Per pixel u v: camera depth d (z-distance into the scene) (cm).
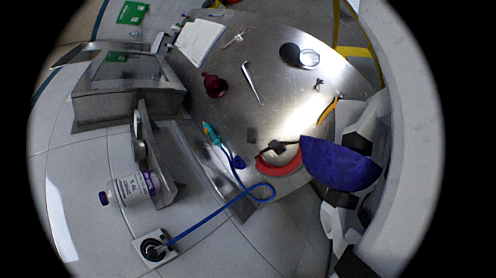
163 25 102.5
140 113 29.3
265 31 28.9
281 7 74.6
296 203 66.2
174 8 84.6
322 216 15.0
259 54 32.9
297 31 23.0
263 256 32.0
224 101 45.3
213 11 38.5
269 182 39.8
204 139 54.7
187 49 53.3
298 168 26.7
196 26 46.1
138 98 33.3
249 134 40.0
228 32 37.2
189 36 50.9
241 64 37.7
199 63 48.9
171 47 65.7
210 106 50.3
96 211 13.0
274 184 38.7
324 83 23.9
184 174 39.1
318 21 59.8
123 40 76.8
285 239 42.4
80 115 16.0
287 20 79.4
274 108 34.4
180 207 30.9
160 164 23.9
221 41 40.3
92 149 19.9
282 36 26.4
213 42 42.0
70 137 13.2
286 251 37.6
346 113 9.6
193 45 49.7
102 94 20.2
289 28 24.0
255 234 37.9
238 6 104.4
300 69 26.9
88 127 20.5
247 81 36.5
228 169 50.3
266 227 42.6
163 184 23.1
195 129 55.4
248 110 39.9
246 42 34.2
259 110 37.5
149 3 52.0
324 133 26.9
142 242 16.5
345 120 10.0
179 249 22.0
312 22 64.5
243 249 31.2
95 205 13.7
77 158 14.1
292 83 29.4
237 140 44.9
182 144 46.9
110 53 30.3
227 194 42.6
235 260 27.0
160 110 45.7
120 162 26.1
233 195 43.8
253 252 31.8
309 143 5.8
